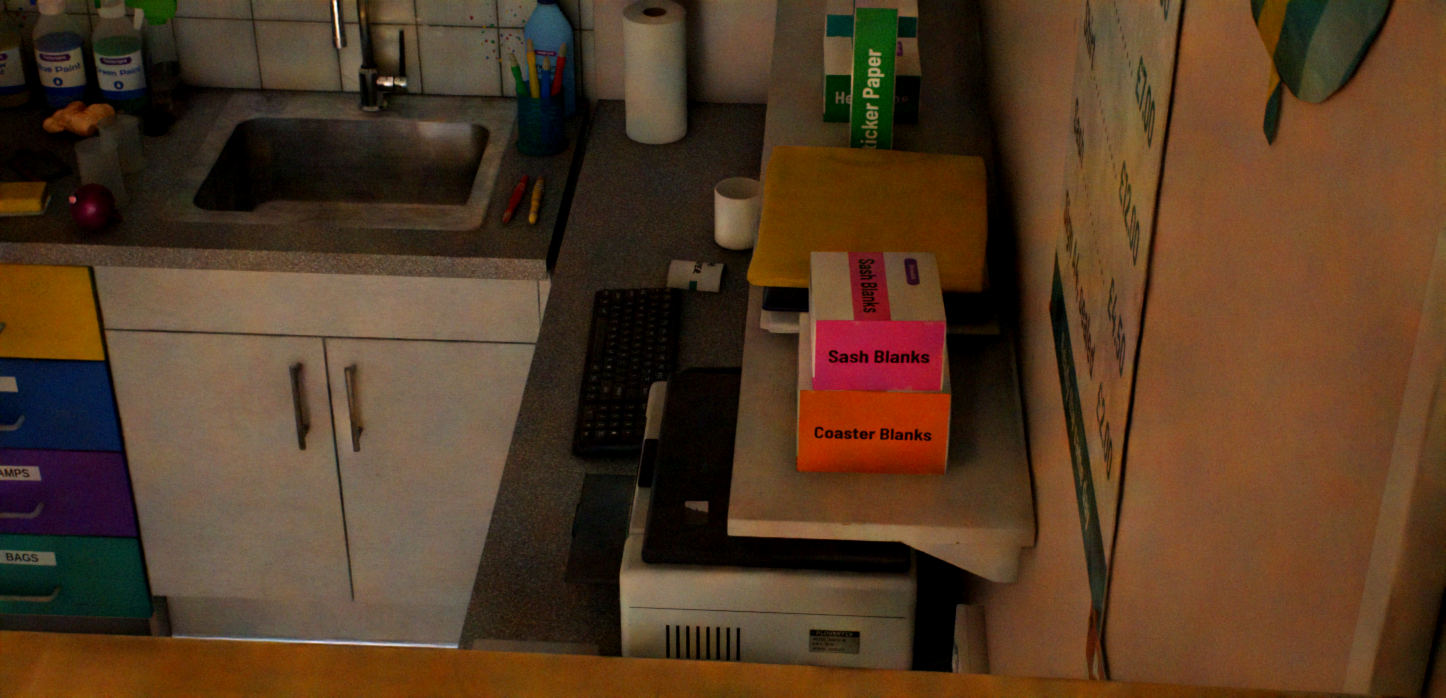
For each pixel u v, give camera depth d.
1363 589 0.720
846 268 1.832
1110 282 1.351
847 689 0.326
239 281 3.509
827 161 2.176
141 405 3.654
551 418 3.012
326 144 3.876
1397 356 0.687
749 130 3.818
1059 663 1.596
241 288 3.516
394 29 3.873
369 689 0.326
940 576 2.703
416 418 3.636
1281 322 0.861
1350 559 0.738
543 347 3.177
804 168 2.162
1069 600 1.545
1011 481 1.828
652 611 2.490
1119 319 1.303
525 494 2.853
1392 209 0.700
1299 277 0.831
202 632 4.004
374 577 3.828
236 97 3.916
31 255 3.459
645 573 2.466
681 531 2.496
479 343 3.547
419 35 3.876
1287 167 0.860
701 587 2.467
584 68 3.892
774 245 2.029
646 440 2.673
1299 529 0.817
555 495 2.851
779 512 1.788
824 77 2.418
